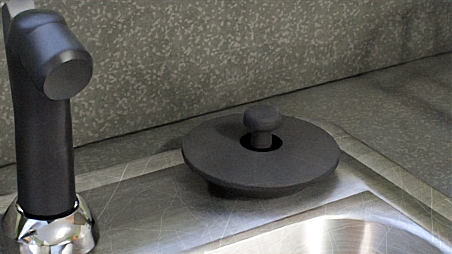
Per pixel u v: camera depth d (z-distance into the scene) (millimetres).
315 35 697
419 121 674
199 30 645
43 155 506
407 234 560
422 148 642
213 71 663
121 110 637
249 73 680
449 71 746
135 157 624
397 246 567
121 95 633
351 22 710
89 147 633
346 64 723
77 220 526
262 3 663
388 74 739
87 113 625
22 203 522
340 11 701
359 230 572
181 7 631
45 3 581
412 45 751
